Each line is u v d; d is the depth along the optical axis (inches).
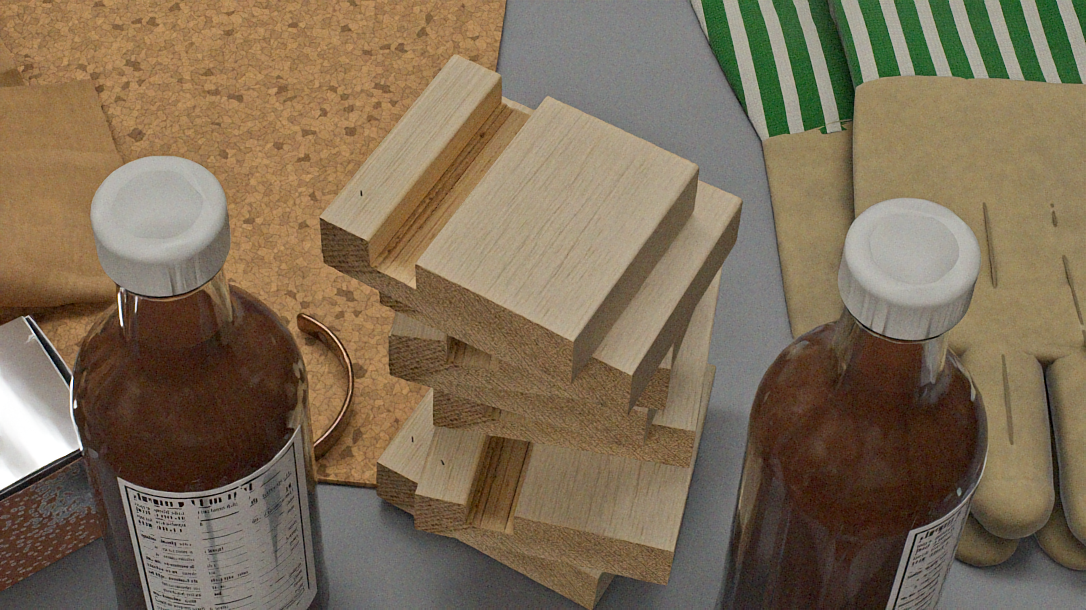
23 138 30.93
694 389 27.00
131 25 33.00
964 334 29.22
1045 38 32.15
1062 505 28.83
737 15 33.13
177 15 33.12
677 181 24.59
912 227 21.83
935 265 21.59
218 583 25.13
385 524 28.68
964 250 21.70
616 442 26.50
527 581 28.28
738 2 33.25
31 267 29.67
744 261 31.03
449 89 25.28
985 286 29.66
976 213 30.33
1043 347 29.16
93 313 30.23
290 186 31.45
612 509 26.98
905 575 24.34
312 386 29.67
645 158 24.76
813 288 30.56
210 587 25.17
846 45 32.11
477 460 27.29
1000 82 31.59
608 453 27.36
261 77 32.51
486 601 28.12
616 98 32.56
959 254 21.67
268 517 24.56
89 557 28.33
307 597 26.61
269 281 30.57
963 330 29.26
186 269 21.67
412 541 28.56
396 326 25.43
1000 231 30.16
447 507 27.08
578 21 33.34
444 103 25.16
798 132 32.10
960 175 30.68
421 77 32.58
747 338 30.34
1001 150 30.88
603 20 33.36
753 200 31.61
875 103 31.53
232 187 31.42
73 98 31.86
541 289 23.76
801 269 30.78
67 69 32.52
